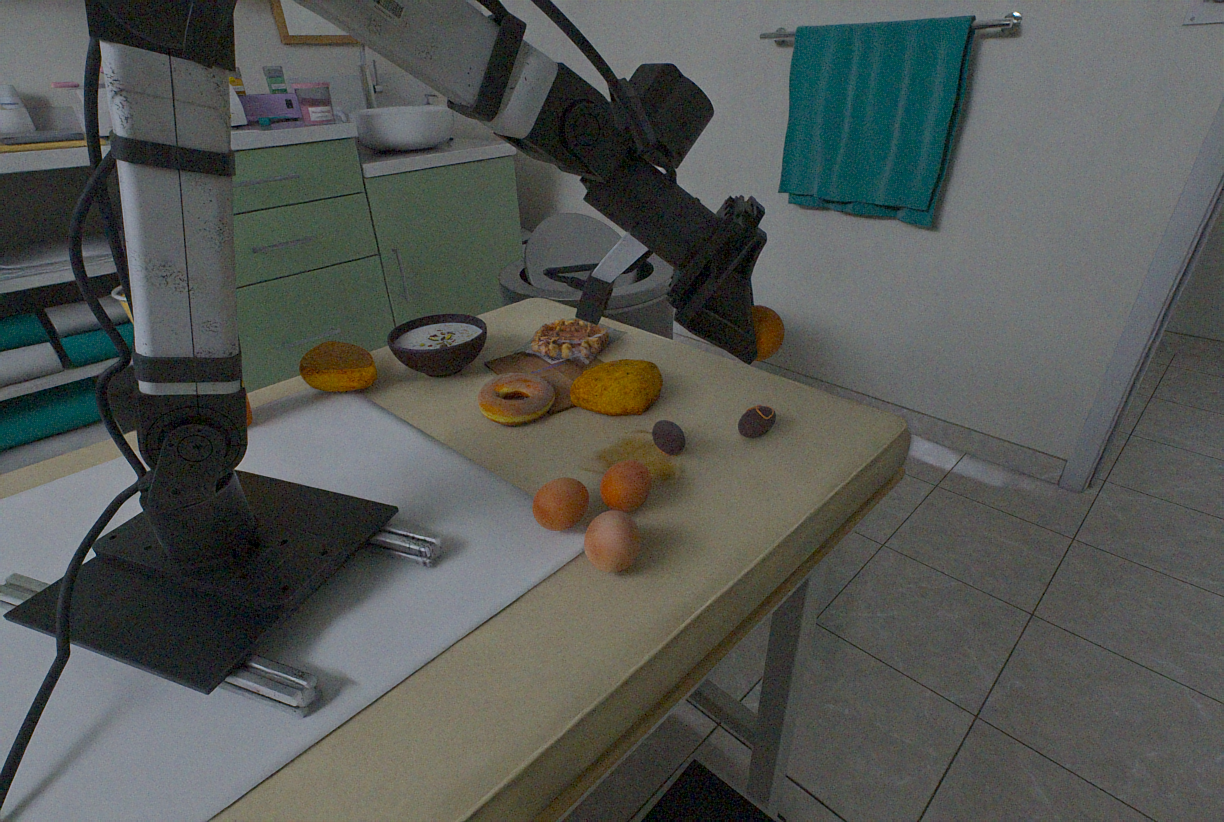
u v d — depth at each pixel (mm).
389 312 2217
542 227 1332
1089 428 1601
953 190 1628
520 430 702
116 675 431
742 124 1974
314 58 2226
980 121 1527
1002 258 1609
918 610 1356
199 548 455
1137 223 1396
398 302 2226
